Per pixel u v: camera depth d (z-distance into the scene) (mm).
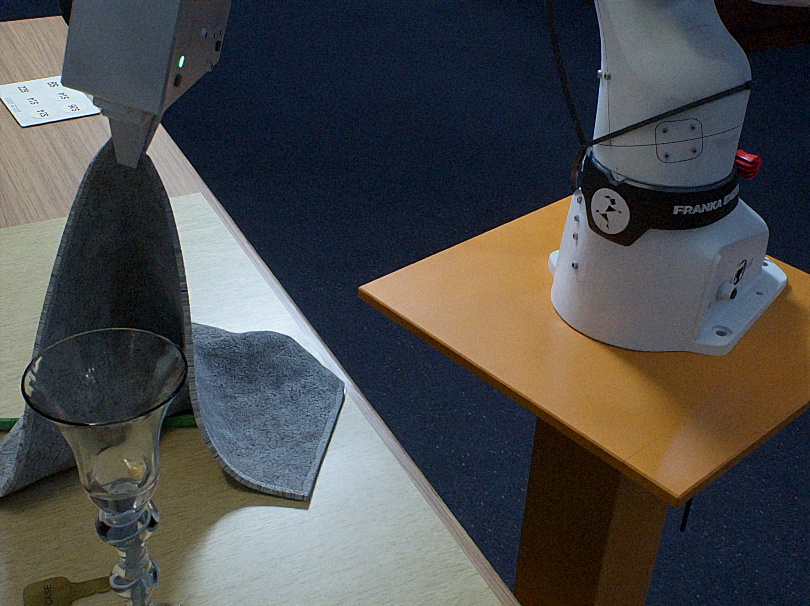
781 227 2785
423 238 2659
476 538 1797
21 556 538
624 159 789
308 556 546
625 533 988
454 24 4075
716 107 753
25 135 970
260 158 3009
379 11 4172
